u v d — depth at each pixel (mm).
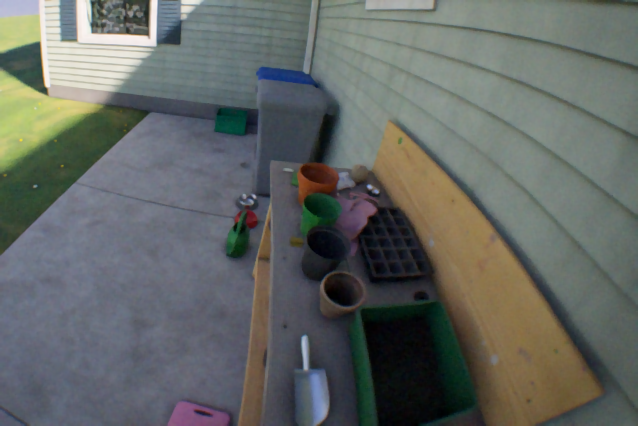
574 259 149
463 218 512
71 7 3710
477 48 581
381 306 447
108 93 4096
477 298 354
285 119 1990
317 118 1937
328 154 2104
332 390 331
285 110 1948
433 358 323
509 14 431
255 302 1121
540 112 333
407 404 243
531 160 345
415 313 438
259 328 982
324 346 439
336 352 419
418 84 936
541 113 329
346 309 451
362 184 1075
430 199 689
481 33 563
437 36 804
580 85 211
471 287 391
